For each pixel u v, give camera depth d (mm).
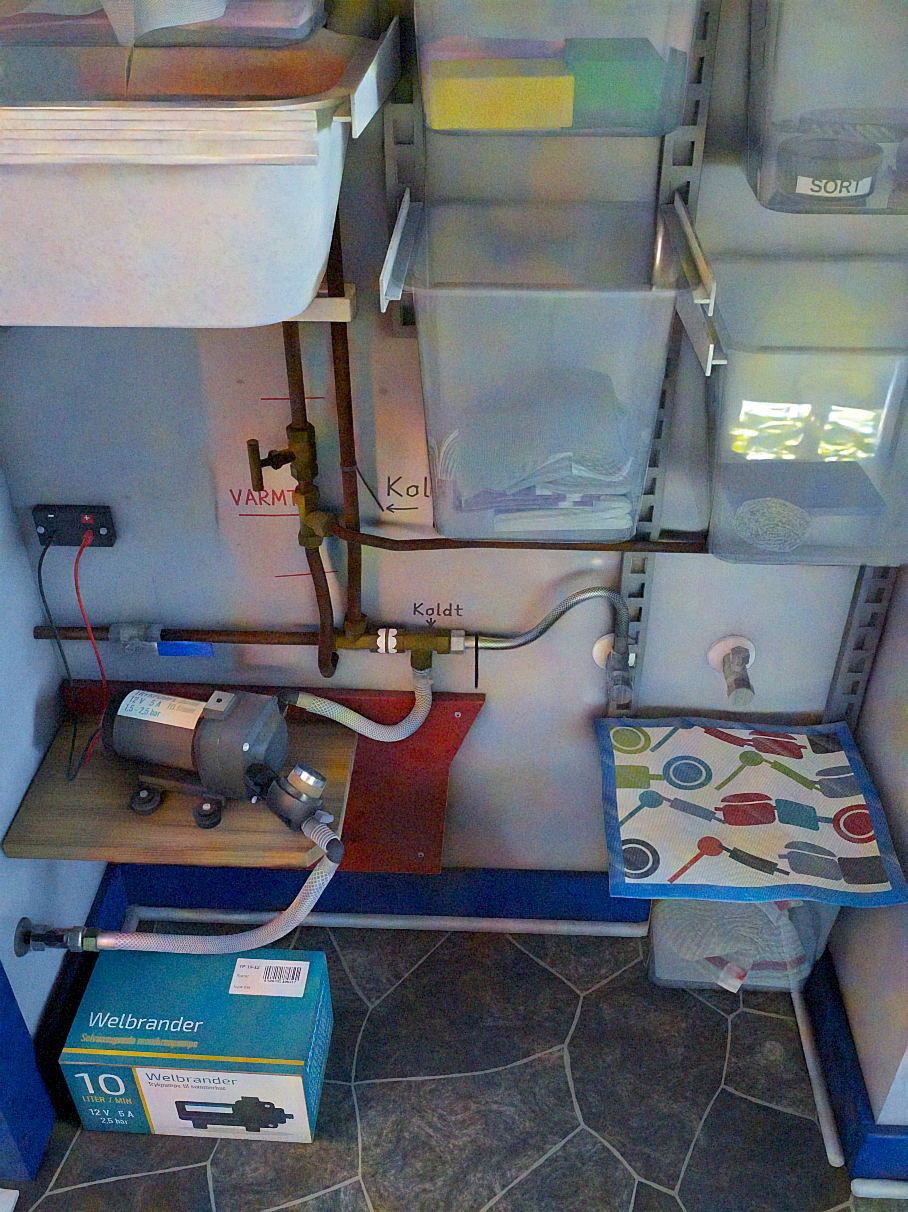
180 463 1156
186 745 1178
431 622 1261
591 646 1271
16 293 776
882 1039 1193
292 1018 1266
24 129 669
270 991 1295
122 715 1197
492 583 1226
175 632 1247
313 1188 1251
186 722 1183
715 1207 1232
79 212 728
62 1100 1331
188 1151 1286
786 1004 1438
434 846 1452
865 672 1253
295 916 1108
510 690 1315
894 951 1163
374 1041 1399
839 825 1166
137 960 1331
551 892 1499
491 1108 1326
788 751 1253
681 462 1129
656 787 1204
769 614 1234
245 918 1535
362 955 1503
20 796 1228
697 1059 1376
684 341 1054
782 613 1232
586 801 1417
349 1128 1307
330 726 1323
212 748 1152
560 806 1424
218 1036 1249
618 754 1241
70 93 878
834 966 1367
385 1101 1334
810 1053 1363
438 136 956
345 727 1322
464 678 1307
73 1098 1268
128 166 703
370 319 1055
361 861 1476
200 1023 1262
